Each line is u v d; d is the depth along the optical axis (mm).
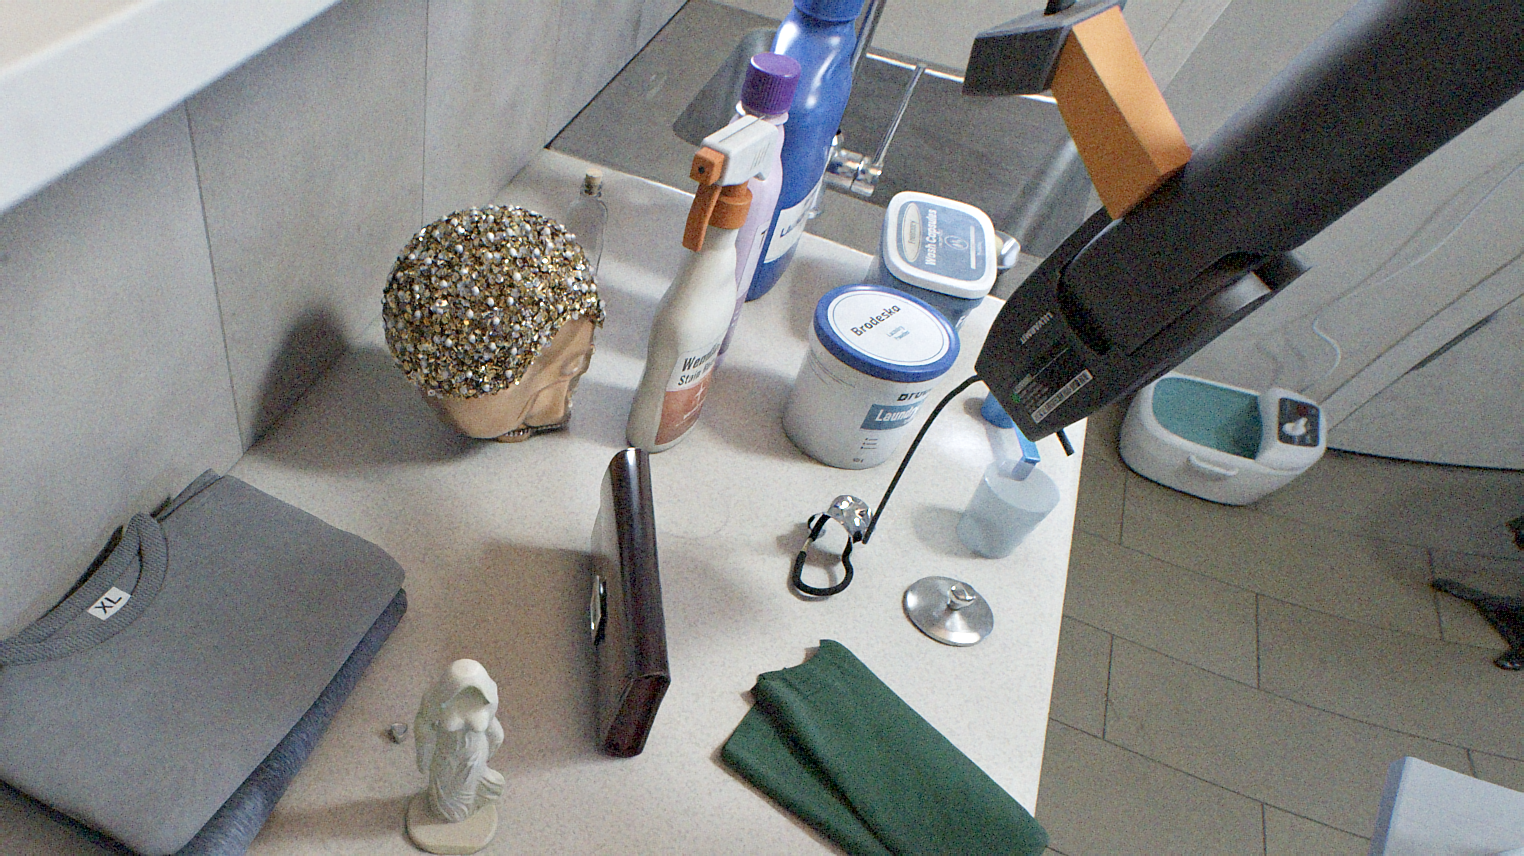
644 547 594
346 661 588
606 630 607
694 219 632
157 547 609
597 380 845
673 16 1326
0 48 164
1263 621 2070
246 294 661
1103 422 2427
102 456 589
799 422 805
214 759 515
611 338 882
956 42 1304
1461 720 1949
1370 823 1788
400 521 723
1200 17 1230
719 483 785
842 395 756
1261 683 1965
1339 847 1751
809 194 884
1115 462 2338
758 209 737
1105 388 500
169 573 600
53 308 503
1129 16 1242
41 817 557
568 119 1105
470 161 907
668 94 1190
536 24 918
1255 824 1761
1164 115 451
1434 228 2121
